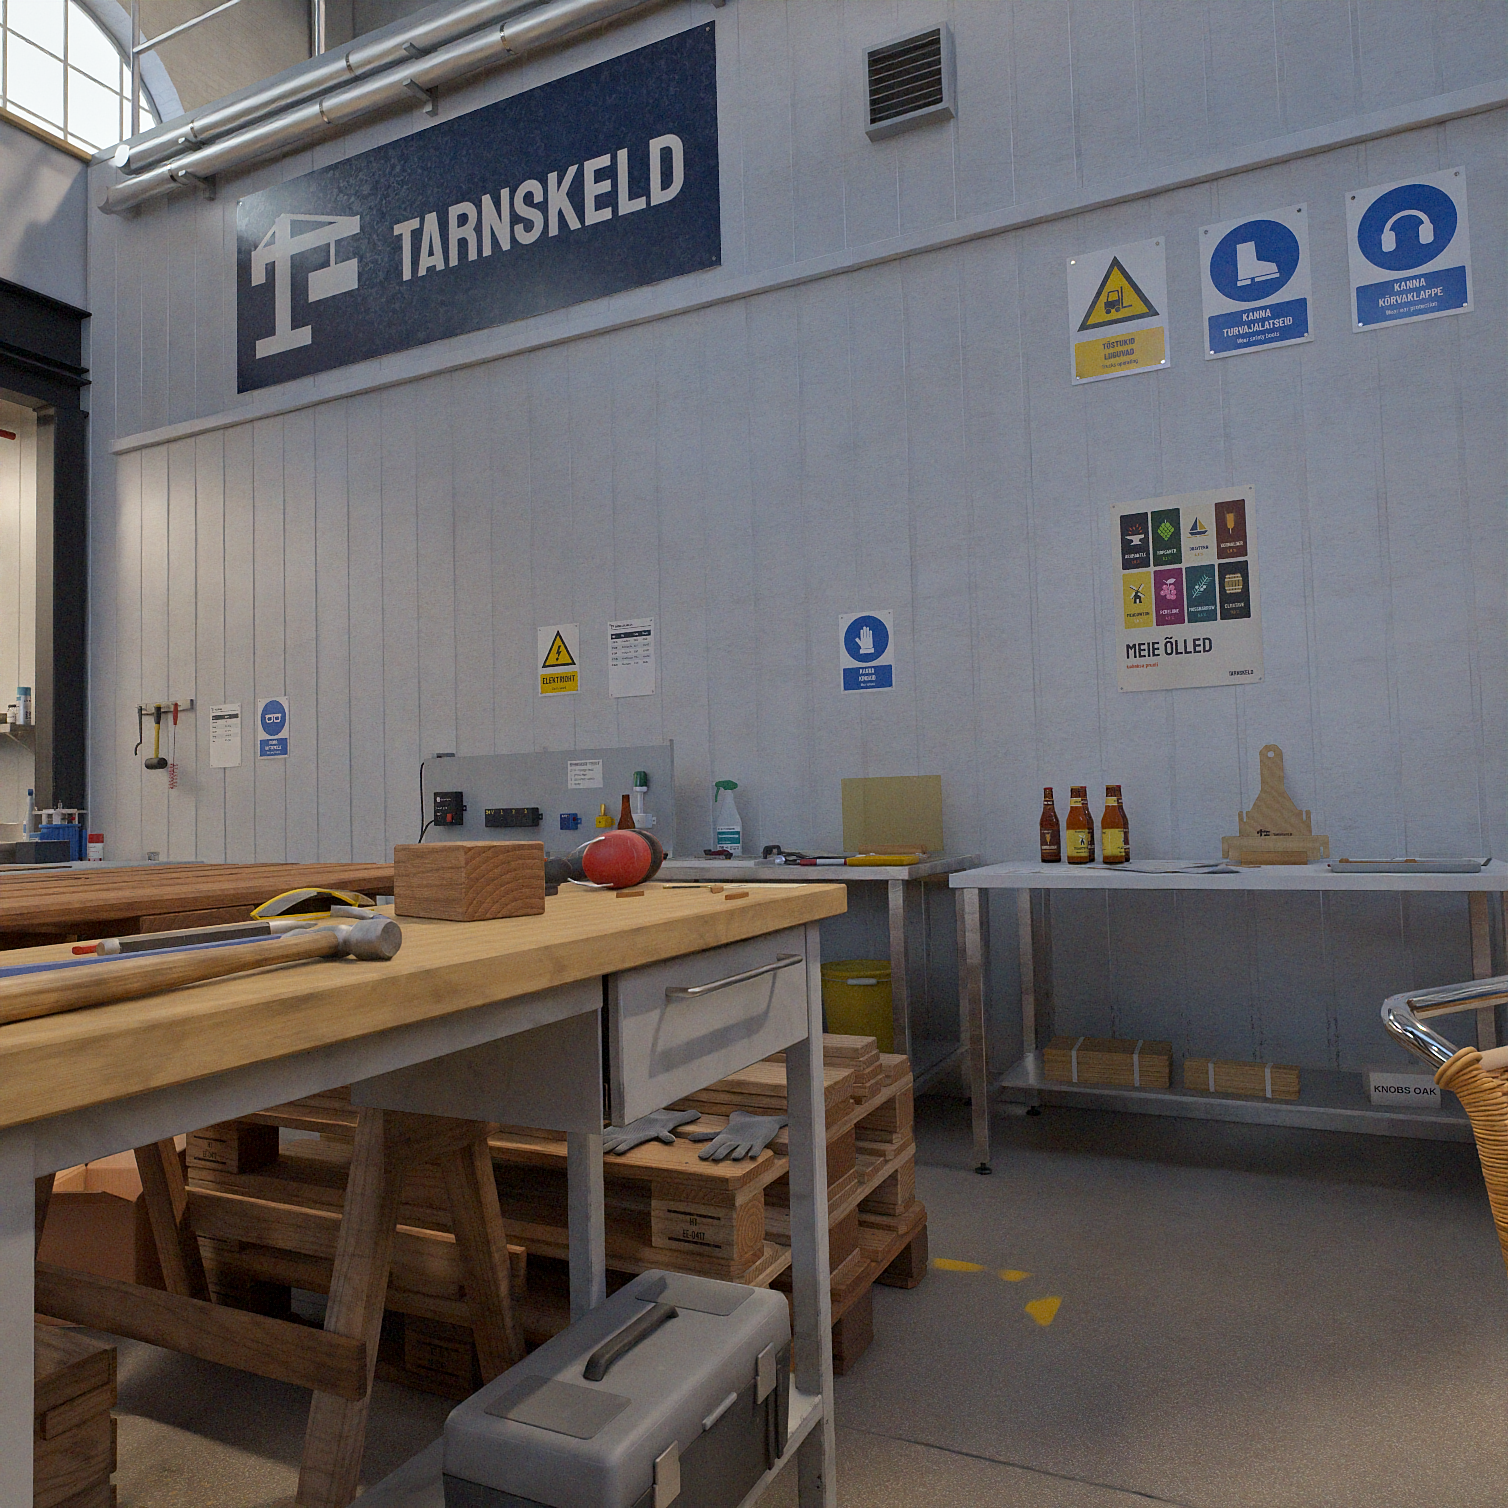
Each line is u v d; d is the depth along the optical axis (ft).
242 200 17.718
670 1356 4.000
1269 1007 10.916
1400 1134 10.389
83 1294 5.423
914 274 12.784
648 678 14.144
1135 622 11.580
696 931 3.856
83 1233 7.207
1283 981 10.870
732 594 13.672
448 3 16.007
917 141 12.824
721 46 14.009
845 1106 6.570
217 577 17.729
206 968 2.419
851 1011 11.244
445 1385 6.195
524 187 15.249
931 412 12.638
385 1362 6.458
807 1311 4.888
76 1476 4.802
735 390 13.752
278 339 17.250
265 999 2.271
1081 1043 10.390
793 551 13.332
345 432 16.616
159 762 17.818
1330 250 10.912
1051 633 11.964
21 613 19.942
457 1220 5.554
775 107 13.645
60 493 18.779
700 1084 4.002
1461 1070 2.827
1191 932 11.250
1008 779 12.112
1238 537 11.176
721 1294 4.485
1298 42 11.102
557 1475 3.447
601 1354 3.899
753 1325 4.247
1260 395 11.143
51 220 18.928
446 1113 3.826
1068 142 12.067
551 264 15.003
